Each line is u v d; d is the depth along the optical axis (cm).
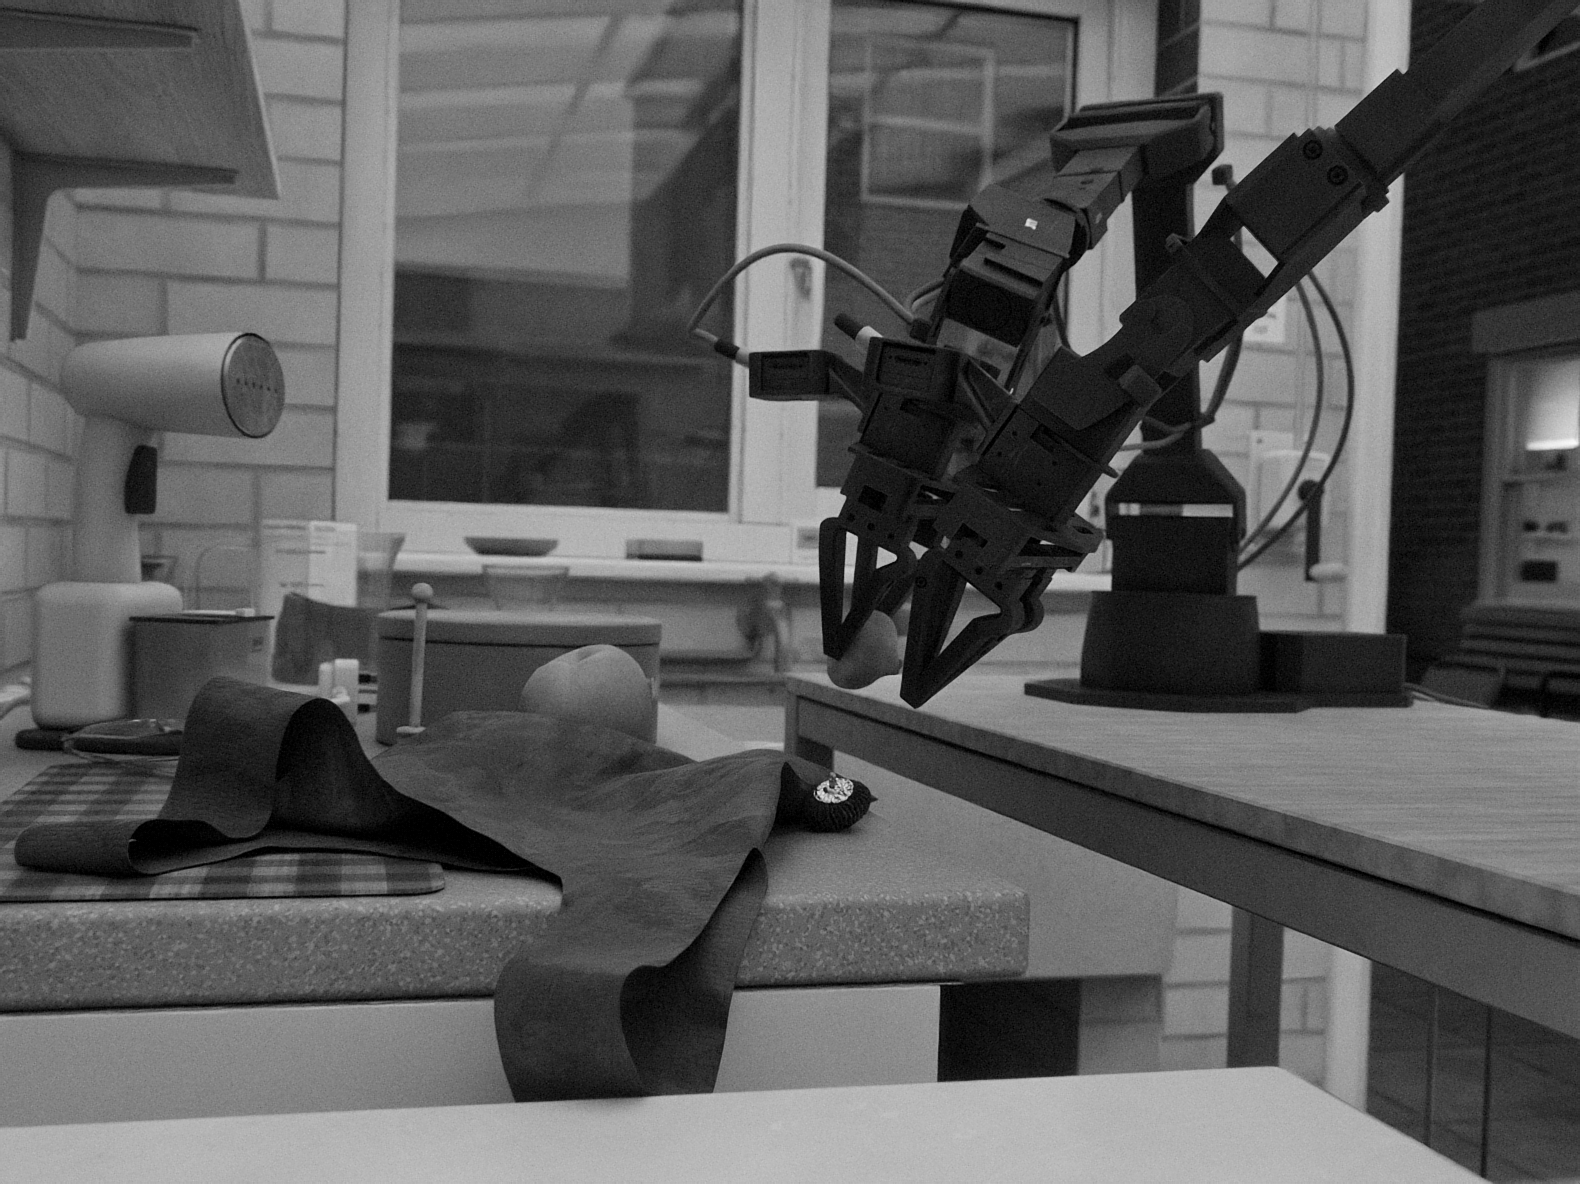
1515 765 91.2
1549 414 832.0
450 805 71.8
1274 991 155.5
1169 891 186.8
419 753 88.6
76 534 109.0
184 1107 62.4
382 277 221.8
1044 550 80.2
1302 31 238.9
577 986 57.8
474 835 78.3
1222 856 76.1
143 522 203.0
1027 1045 203.7
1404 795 77.1
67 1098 61.4
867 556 98.6
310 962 63.3
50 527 187.3
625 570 214.5
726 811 74.9
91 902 62.3
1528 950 57.0
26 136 156.3
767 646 222.6
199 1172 49.4
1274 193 71.0
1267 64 237.8
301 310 206.7
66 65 132.2
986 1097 58.7
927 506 92.1
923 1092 59.1
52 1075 61.2
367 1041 64.0
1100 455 77.4
